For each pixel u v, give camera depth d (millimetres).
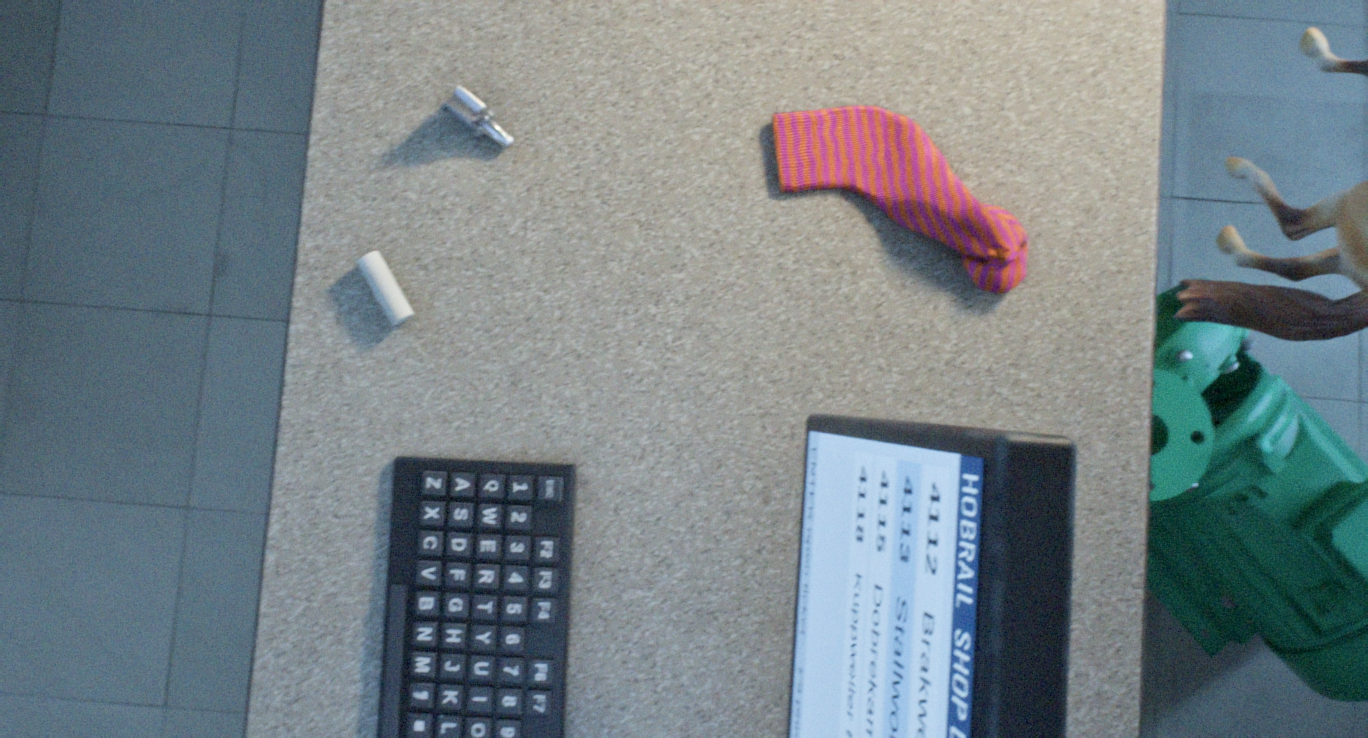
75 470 1818
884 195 892
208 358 1835
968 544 479
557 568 856
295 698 868
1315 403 1817
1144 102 908
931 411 886
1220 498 1526
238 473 1816
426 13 919
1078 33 914
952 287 895
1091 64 911
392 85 913
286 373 892
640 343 892
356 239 901
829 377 889
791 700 737
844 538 651
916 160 885
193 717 1780
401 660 857
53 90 1879
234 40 1884
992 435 471
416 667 854
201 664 1788
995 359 889
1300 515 1474
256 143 1867
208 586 1800
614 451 884
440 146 908
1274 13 1878
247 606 1797
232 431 1823
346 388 890
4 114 1875
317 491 883
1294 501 1483
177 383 1830
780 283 896
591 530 878
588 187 904
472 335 893
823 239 899
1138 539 875
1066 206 900
